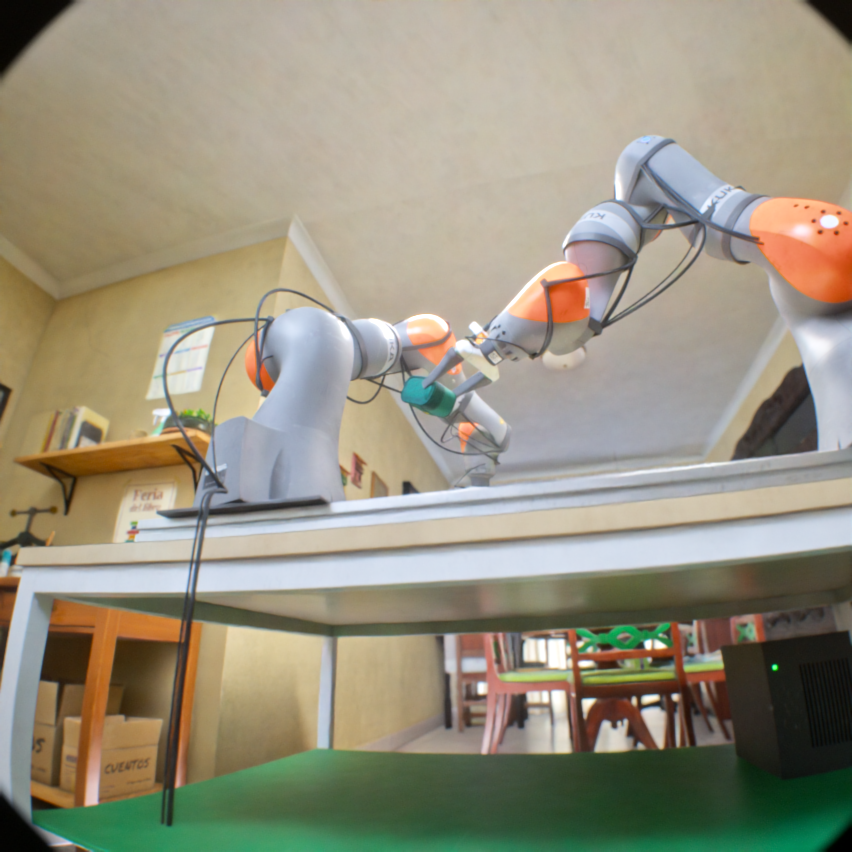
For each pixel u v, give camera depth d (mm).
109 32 1515
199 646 1582
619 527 580
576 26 1615
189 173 2127
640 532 581
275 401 850
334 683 1808
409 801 1012
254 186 2219
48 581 767
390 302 2997
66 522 1996
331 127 1973
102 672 1193
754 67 1698
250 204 2311
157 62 1658
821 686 965
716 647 3536
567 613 1623
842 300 727
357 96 1855
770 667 1011
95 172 2067
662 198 946
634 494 603
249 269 2379
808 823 629
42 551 785
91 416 2024
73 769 1168
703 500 568
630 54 1699
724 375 3835
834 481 537
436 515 654
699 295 2968
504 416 4417
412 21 1603
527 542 609
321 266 2699
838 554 841
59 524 2002
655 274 2805
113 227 2370
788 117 1879
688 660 2307
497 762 1412
